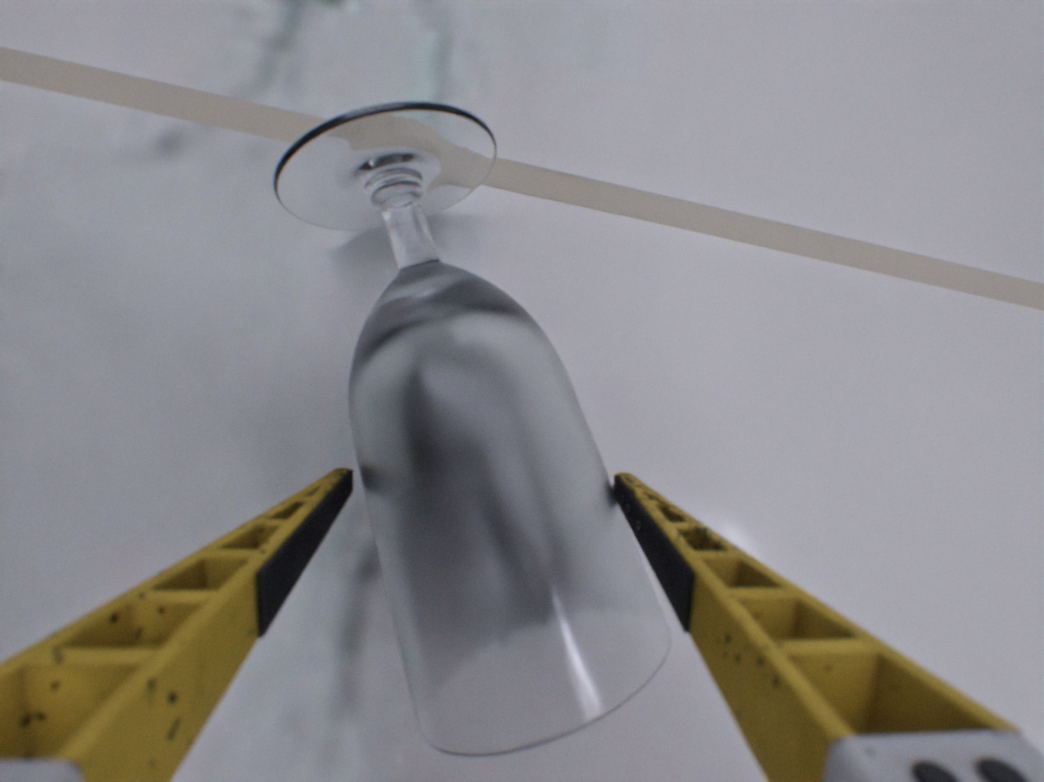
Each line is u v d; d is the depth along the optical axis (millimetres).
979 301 247
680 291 227
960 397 240
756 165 238
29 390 188
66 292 194
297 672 190
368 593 196
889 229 244
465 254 215
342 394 203
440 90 222
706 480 219
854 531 225
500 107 224
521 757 197
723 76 241
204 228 203
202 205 204
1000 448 240
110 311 195
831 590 221
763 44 246
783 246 235
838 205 242
